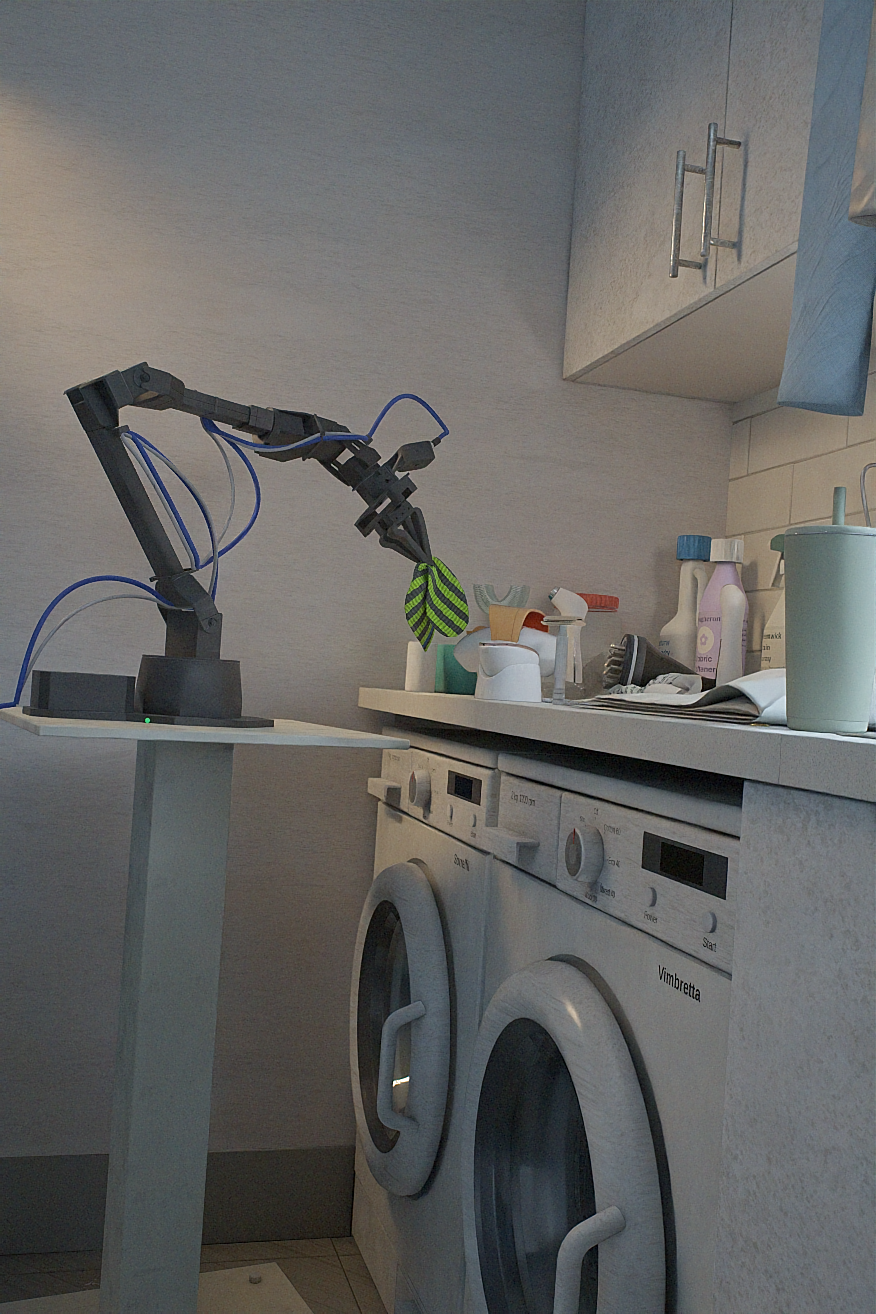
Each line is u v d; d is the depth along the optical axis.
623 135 1.998
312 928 2.092
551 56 2.196
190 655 1.588
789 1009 0.821
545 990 1.176
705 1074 0.962
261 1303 1.836
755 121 1.579
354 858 2.110
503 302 2.175
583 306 2.120
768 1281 0.823
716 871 0.957
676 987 1.016
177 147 2.030
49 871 1.983
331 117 2.096
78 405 1.524
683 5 1.811
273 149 2.071
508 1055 1.313
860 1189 0.735
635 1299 0.983
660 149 1.856
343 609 2.104
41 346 1.977
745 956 0.879
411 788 1.785
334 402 2.098
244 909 2.062
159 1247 1.565
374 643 2.117
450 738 1.765
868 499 1.864
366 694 2.047
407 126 2.129
